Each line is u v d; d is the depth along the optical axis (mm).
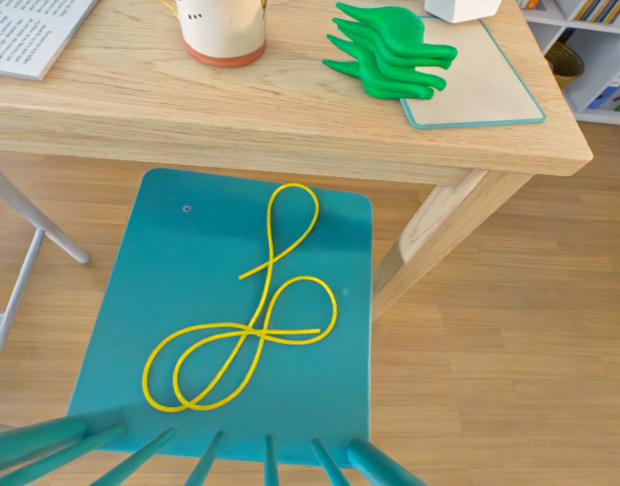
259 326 522
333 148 335
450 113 348
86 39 339
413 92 338
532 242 1226
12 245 994
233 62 342
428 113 344
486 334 1044
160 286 532
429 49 308
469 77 380
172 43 352
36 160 1134
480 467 877
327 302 553
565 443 928
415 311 1051
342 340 528
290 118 323
